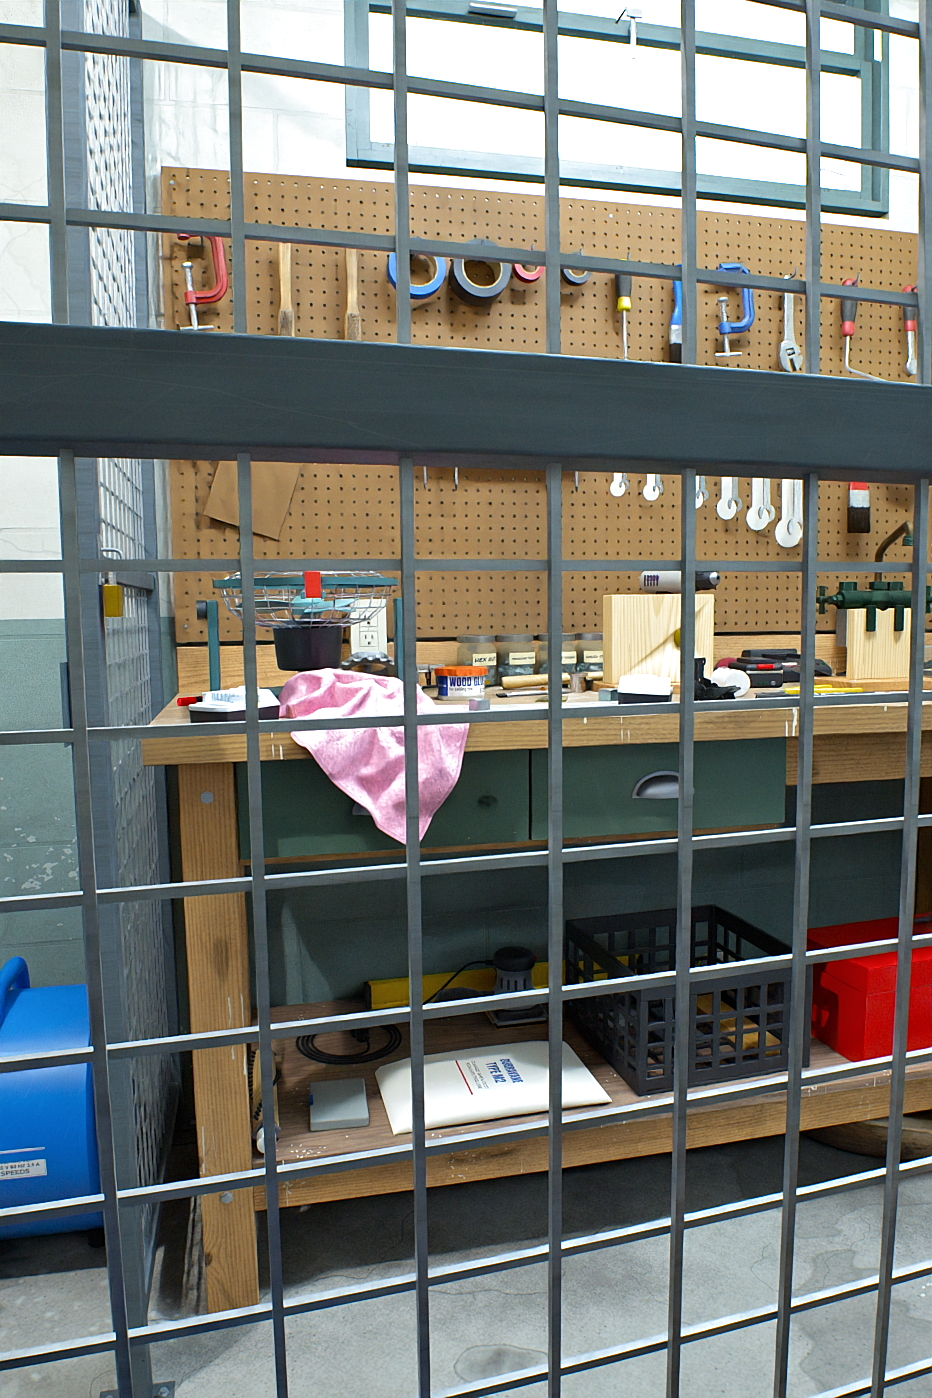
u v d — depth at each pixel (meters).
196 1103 1.336
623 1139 1.510
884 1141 1.727
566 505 1.964
